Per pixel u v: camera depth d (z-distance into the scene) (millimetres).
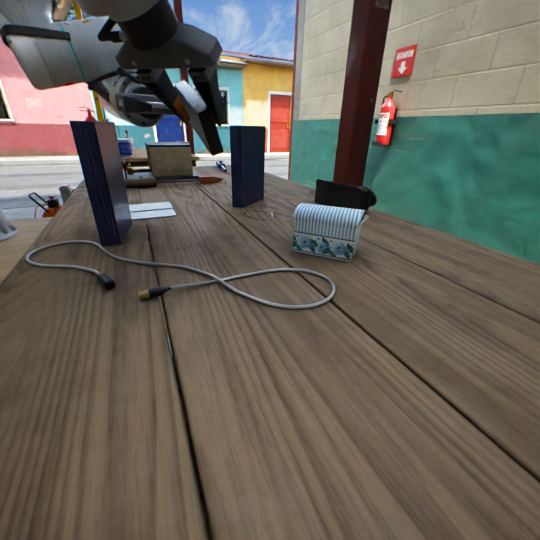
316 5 3091
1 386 203
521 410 194
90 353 234
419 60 2150
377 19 786
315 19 3143
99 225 425
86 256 407
